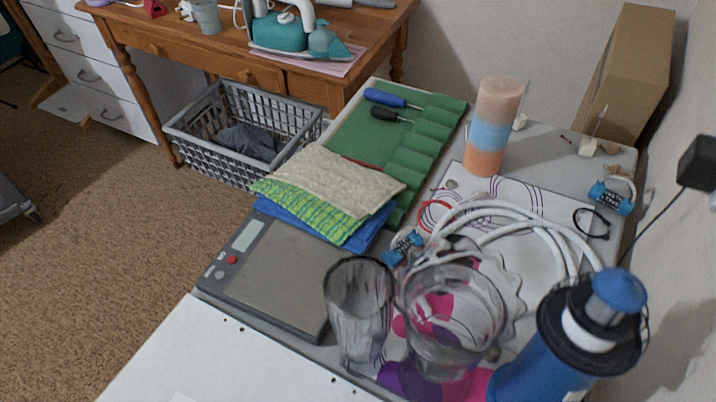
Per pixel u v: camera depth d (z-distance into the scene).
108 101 1.883
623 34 0.951
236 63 1.230
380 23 1.219
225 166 1.775
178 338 0.668
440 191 0.840
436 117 0.952
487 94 0.743
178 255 1.668
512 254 0.746
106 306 1.549
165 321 0.687
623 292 0.361
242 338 0.664
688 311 0.482
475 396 0.608
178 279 1.603
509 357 0.639
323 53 1.082
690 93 0.796
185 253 1.672
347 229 0.737
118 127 2.014
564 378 0.443
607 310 0.376
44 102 2.269
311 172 0.825
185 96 1.984
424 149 0.895
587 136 0.919
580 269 0.722
